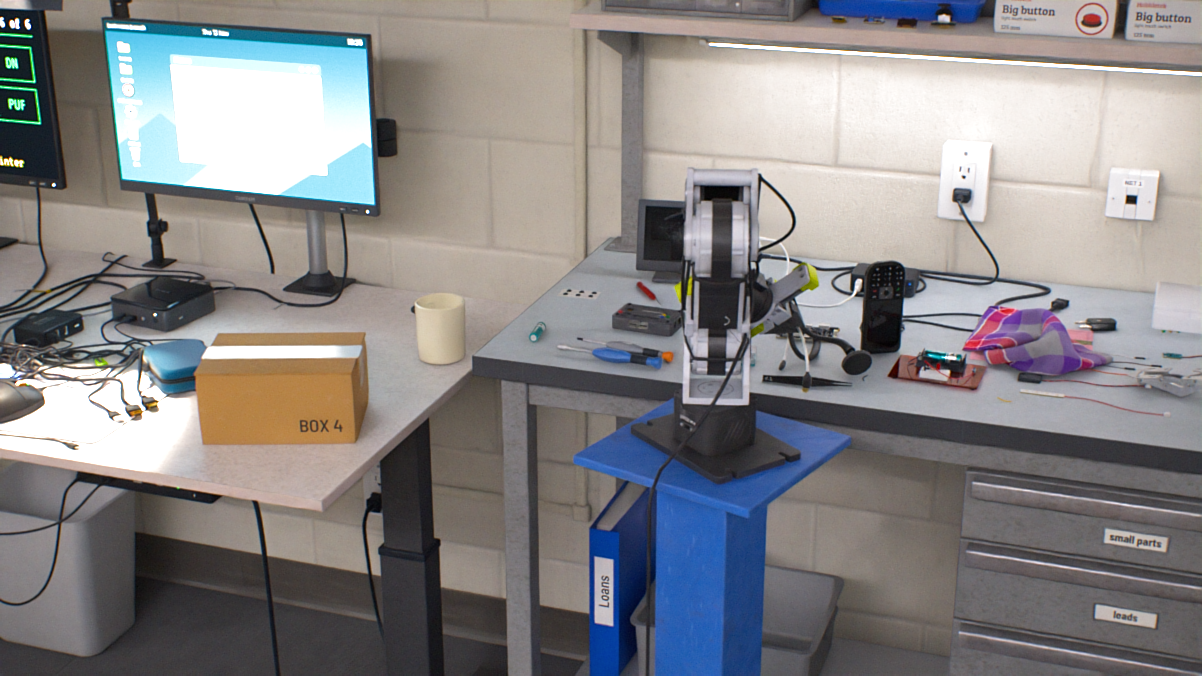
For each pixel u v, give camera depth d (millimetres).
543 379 2206
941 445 2083
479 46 2721
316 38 2548
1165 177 2419
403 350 2580
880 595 2819
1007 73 2445
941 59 2471
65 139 3075
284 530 3220
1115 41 2189
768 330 2061
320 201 2647
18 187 3152
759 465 1858
